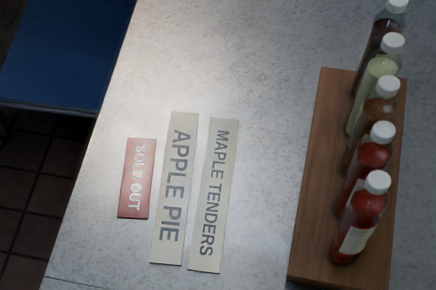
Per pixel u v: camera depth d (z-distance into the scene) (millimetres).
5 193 2150
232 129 1085
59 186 2151
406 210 1005
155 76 1147
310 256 910
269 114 1099
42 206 2121
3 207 2126
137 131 1097
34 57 2095
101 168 1068
